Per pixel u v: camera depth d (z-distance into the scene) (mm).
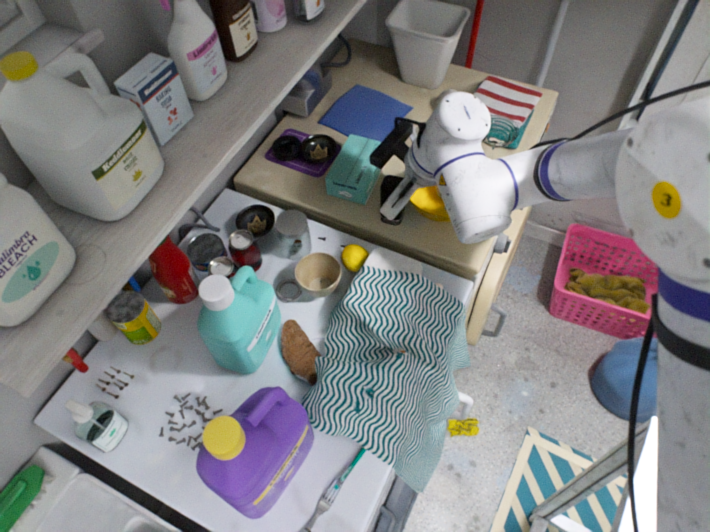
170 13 1065
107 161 774
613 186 747
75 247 832
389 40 2024
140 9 995
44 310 770
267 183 1404
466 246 1263
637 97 1610
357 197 1334
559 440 1957
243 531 943
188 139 957
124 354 1146
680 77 1532
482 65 1922
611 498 1836
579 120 1911
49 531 1106
